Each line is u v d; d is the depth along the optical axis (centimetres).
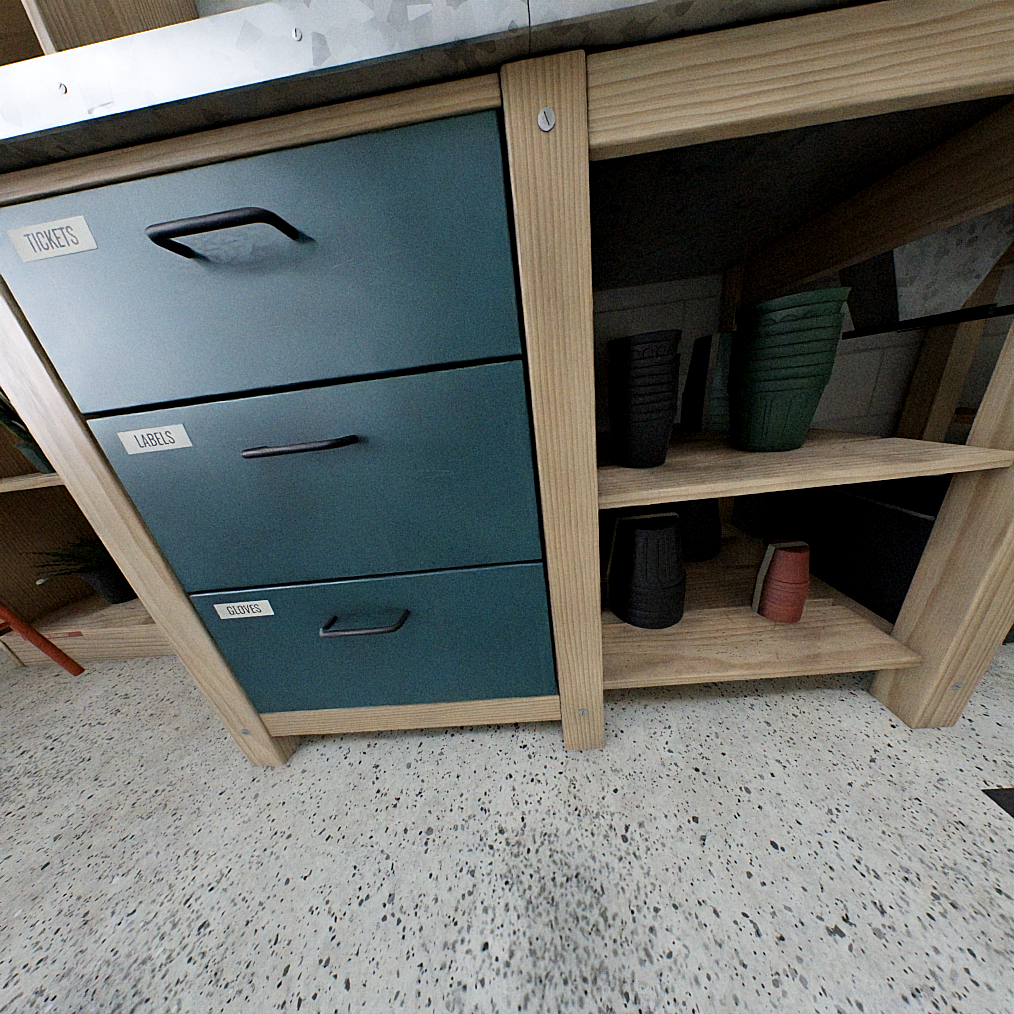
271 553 40.0
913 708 48.4
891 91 24.1
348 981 33.3
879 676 53.0
